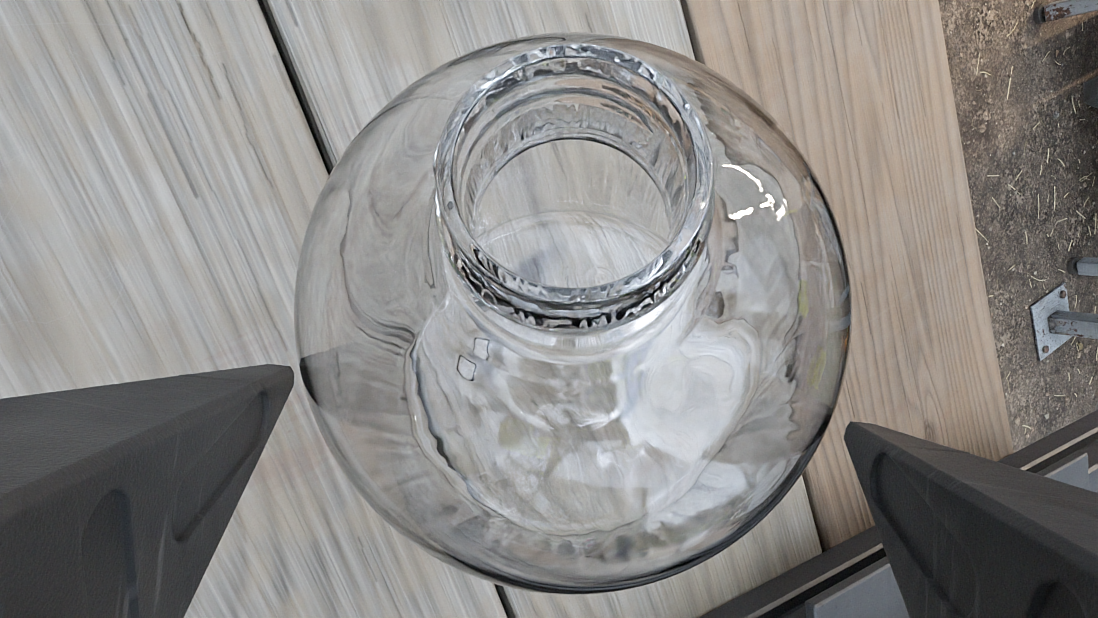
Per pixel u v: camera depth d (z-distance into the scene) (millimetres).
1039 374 1930
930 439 416
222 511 88
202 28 226
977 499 78
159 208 225
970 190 1723
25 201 209
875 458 100
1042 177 1853
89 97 214
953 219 408
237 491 92
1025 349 1890
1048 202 1875
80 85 213
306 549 256
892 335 393
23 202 209
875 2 363
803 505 372
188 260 230
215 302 235
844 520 388
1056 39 1825
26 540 53
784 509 366
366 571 267
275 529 250
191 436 78
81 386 220
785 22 337
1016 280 1842
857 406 385
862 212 373
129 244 222
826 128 356
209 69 228
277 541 251
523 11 275
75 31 211
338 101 247
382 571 269
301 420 251
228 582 244
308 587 257
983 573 75
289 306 245
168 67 223
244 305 239
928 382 411
